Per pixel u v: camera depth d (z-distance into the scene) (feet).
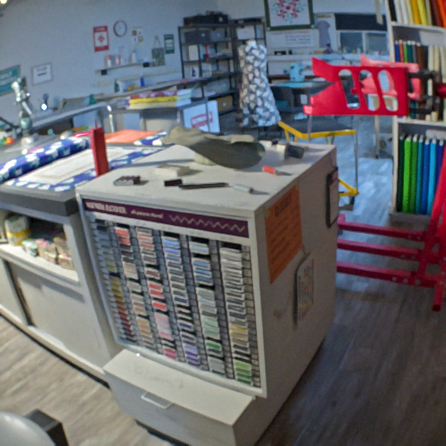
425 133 9.624
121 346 4.973
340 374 5.427
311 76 25.508
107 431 4.585
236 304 3.518
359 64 25.415
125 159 5.346
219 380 4.012
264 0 25.924
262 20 27.566
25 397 4.970
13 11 13.265
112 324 4.613
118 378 4.186
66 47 17.329
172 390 3.962
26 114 7.601
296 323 4.179
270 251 3.359
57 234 5.134
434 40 8.491
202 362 4.124
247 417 3.761
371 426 4.372
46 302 5.512
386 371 5.309
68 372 5.732
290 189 3.579
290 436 4.460
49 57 16.553
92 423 4.702
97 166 4.547
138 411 4.332
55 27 16.309
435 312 6.377
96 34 18.843
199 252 3.496
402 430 4.141
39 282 5.385
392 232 8.574
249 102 16.264
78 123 19.065
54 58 16.847
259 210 3.110
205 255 3.593
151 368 4.300
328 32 25.427
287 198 3.544
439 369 5.057
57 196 4.156
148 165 4.528
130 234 3.905
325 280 4.898
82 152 6.173
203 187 3.594
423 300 6.772
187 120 13.327
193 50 24.957
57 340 5.834
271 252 3.378
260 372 3.663
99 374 5.224
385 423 4.359
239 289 3.428
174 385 4.034
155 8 22.305
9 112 15.211
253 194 3.347
